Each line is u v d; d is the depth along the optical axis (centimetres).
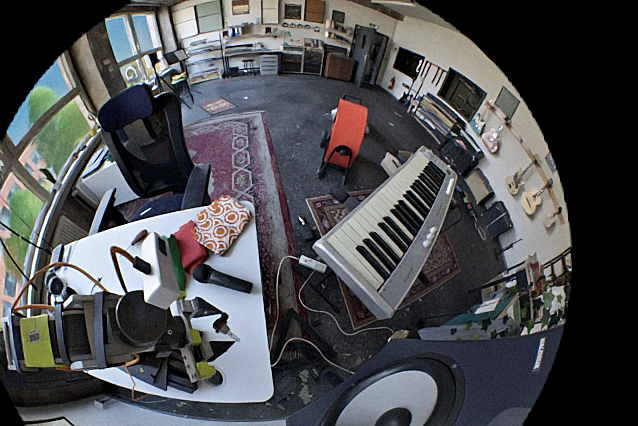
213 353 24.3
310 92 249.4
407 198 40.3
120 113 39.5
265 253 137.6
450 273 132.3
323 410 16.9
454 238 146.8
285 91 247.3
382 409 13.1
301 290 128.7
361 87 297.8
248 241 52.3
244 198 154.2
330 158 129.7
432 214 38.0
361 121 99.3
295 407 101.2
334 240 36.1
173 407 97.0
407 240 35.6
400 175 43.9
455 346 10.4
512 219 106.1
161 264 14.9
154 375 34.3
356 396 16.0
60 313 10.1
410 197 39.7
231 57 258.7
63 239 90.7
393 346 20.5
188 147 183.5
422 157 49.3
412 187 42.0
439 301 124.0
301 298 126.9
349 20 118.8
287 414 99.3
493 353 5.2
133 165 67.2
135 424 63.7
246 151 176.5
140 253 51.0
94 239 53.2
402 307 123.8
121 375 37.4
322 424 13.5
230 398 38.1
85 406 53.1
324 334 119.0
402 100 258.4
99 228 59.7
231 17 126.0
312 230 144.7
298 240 141.7
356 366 110.4
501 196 121.6
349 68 258.9
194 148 182.0
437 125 198.9
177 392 37.7
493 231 142.5
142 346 16.1
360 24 122.5
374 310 33.2
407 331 114.3
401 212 38.8
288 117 205.5
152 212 85.6
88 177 98.7
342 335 118.4
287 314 120.2
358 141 108.7
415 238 35.8
